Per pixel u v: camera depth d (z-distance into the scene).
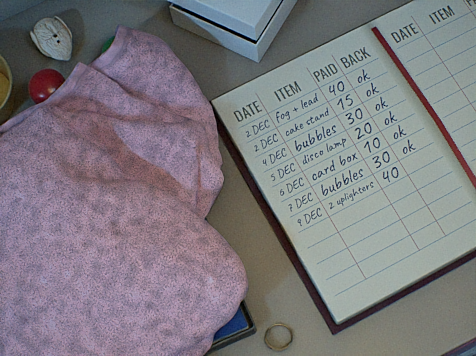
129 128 0.873
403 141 0.891
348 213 0.872
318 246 0.864
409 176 0.879
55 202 0.817
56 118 0.844
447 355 0.839
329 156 0.891
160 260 0.808
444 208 0.867
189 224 0.831
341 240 0.864
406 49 0.922
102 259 0.808
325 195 0.879
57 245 0.815
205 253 0.818
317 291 0.861
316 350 0.847
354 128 0.899
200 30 0.946
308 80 0.918
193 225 0.832
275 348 0.844
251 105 0.914
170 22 0.965
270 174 0.890
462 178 0.875
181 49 0.954
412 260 0.854
